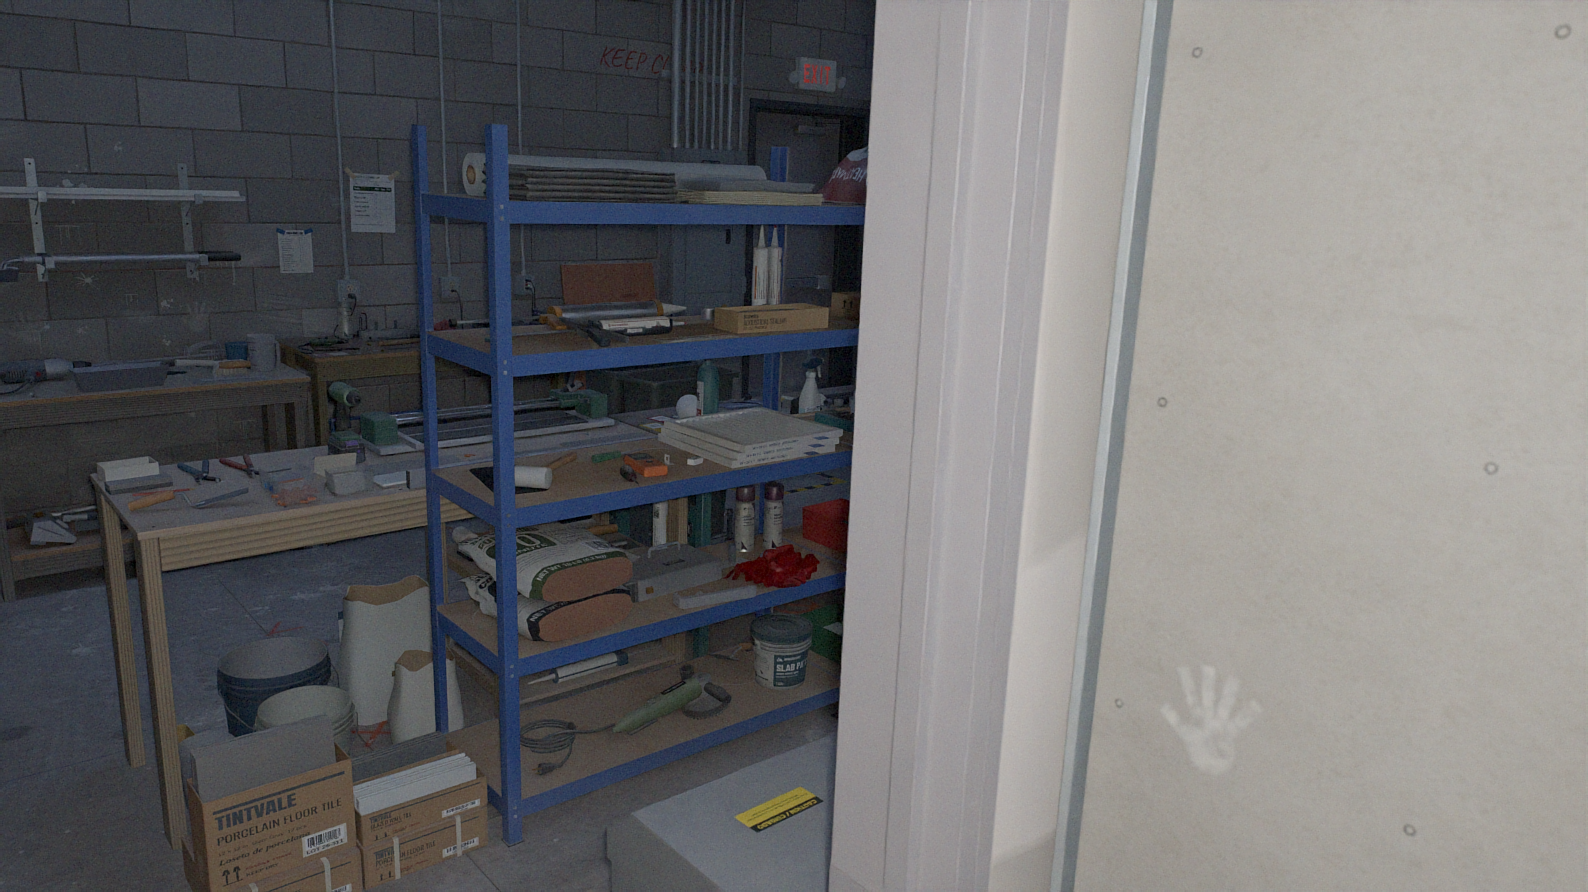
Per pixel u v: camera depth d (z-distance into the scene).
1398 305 0.815
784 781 1.960
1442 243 0.788
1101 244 1.019
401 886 2.750
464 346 2.760
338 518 2.945
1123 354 1.006
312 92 5.199
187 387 4.551
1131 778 1.046
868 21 7.298
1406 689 0.845
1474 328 0.779
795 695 3.578
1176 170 0.935
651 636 3.096
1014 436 0.974
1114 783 1.062
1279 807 0.936
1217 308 0.923
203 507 2.842
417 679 3.333
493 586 3.056
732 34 6.551
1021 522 1.007
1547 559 0.762
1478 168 0.765
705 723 3.373
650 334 3.055
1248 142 0.885
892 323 1.030
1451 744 0.825
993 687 1.031
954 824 1.050
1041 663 1.095
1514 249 0.754
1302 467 0.885
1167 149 0.939
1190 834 1.005
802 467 3.339
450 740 3.213
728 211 2.970
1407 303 0.810
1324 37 0.831
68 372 4.578
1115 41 0.971
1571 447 0.743
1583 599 0.749
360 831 2.710
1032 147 0.910
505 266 2.587
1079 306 1.017
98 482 3.015
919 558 1.019
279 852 2.592
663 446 3.412
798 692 3.599
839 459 3.434
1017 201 0.912
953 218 0.938
